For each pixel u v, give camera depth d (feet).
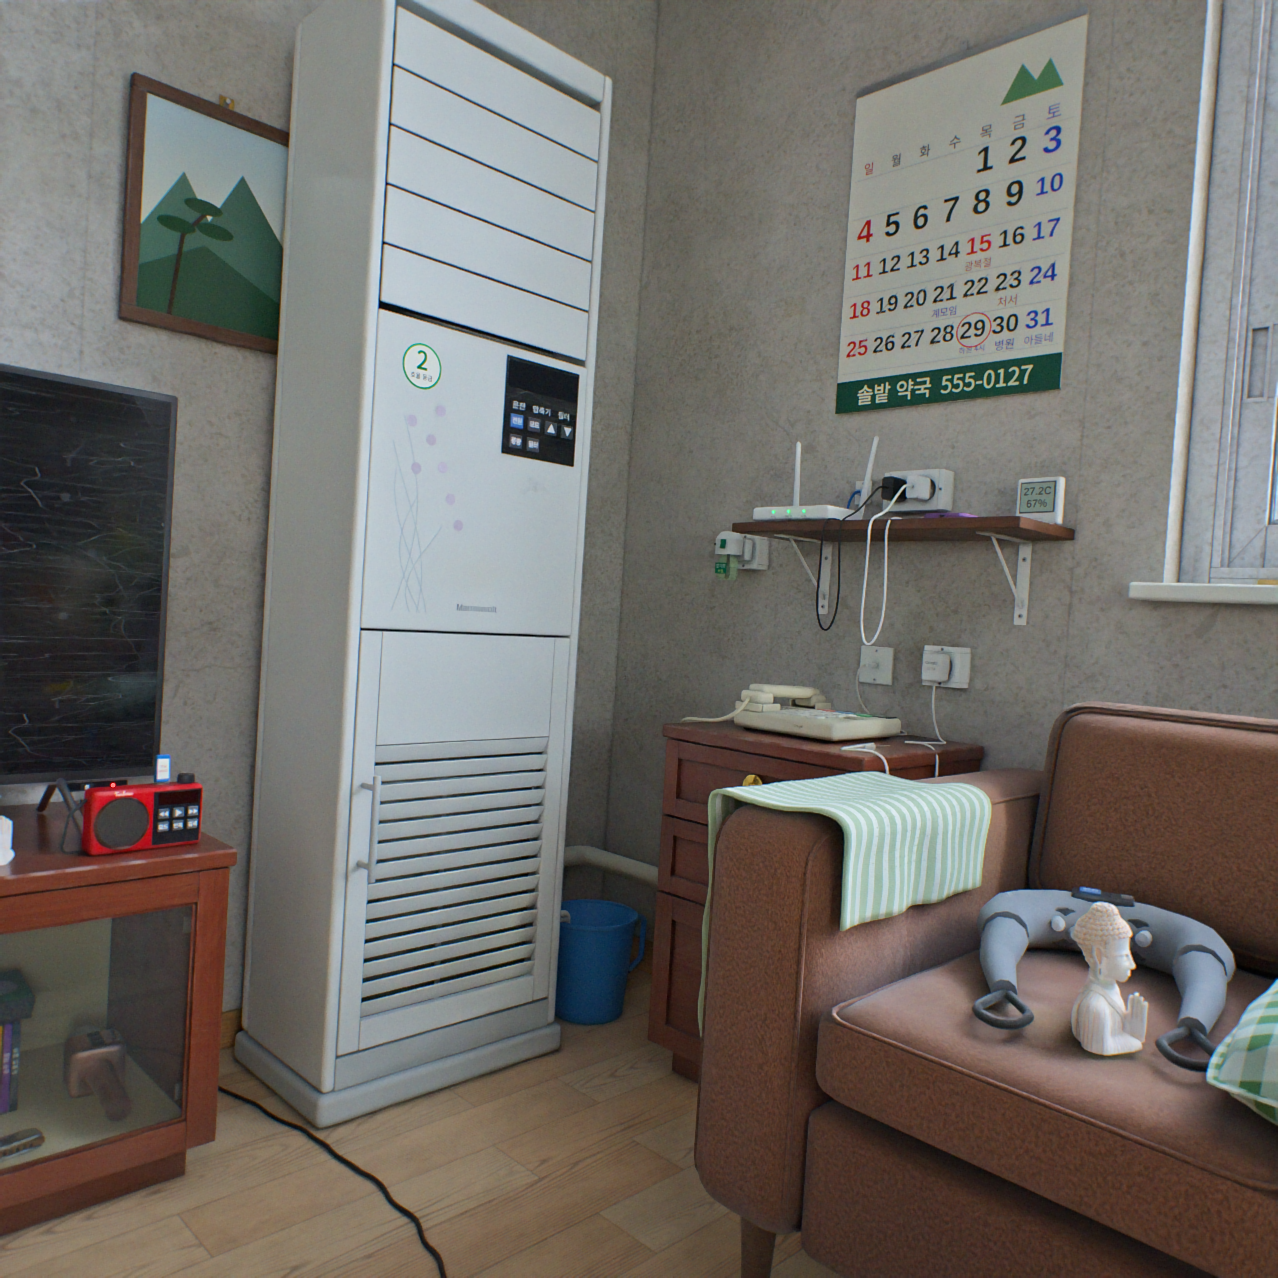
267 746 5.572
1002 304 5.711
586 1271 4.081
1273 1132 2.729
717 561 7.196
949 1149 3.055
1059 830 4.449
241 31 5.596
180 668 5.582
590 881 7.853
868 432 6.339
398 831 5.272
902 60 6.238
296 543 5.392
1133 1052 3.164
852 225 6.437
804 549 6.662
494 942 5.758
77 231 5.094
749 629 6.973
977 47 5.854
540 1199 4.557
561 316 5.795
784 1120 3.568
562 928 6.494
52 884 3.950
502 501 5.579
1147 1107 2.793
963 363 5.870
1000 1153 2.936
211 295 5.542
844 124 6.529
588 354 5.955
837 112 6.570
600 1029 6.448
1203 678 4.950
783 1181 3.575
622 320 7.718
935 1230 3.180
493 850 5.695
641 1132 5.201
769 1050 3.582
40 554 4.480
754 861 3.646
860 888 3.614
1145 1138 2.713
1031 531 5.096
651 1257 4.196
